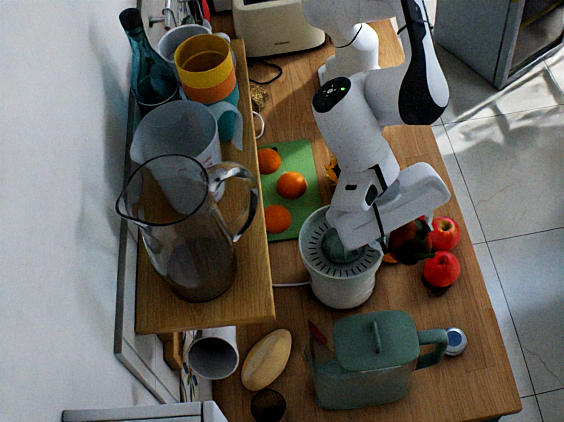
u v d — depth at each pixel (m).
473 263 1.253
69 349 0.536
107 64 0.833
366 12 1.355
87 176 0.675
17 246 0.471
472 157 2.422
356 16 1.363
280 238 1.383
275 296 1.296
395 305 1.228
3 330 0.421
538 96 2.562
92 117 0.728
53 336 0.507
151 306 0.735
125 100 0.904
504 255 2.106
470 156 2.428
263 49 1.773
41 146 0.556
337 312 1.243
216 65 0.848
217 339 0.963
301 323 1.242
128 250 0.755
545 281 2.002
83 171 0.664
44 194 0.544
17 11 0.545
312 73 1.731
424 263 1.278
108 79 0.827
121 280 0.717
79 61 0.710
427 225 0.995
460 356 1.125
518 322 1.928
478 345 1.131
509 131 2.470
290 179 1.446
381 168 0.916
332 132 0.901
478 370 1.097
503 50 2.463
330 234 1.153
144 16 1.098
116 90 0.861
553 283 1.989
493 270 2.077
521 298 1.982
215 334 0.875
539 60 2.651
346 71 1.509
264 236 0.774
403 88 0.887
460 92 2.666
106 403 0.602
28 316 0.467
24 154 0.515
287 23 1.706
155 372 0.779
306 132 1.590
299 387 1.151
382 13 1.358
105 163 0.752
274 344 1.177
